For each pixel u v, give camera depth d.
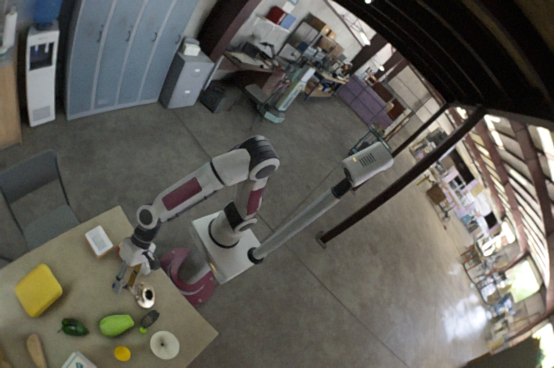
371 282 2.860
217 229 0.942
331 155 4.676
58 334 0.393
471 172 15.530
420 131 3.231
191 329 0.770
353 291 2.544
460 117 17.556
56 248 0.583
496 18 0.492
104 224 0.802
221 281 0.914
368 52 7.883
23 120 1.144
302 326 1.855
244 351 1.422
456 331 3.542
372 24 3.054
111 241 0.783
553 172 4.131
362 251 3.198
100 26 1.156
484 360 2.203
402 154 11.072
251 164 0.557
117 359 0.500
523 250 10.862
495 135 10.261
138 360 0.550
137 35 1.548
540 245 7.443
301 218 0.812
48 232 0.746
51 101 1.268
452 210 13.490
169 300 0.798
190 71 2.359
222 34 2.528
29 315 0.316
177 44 2.032
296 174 3.408
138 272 0.590
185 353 0.683
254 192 0.682
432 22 1.472
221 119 3.147
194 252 1.160
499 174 11.355
